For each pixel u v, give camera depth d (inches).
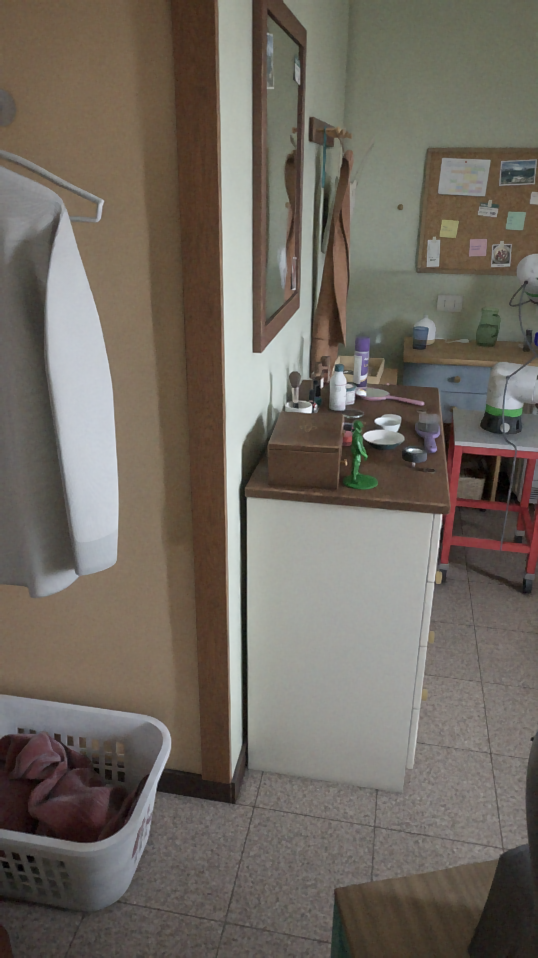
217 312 52.92
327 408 84.43
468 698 87.86
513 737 81.94
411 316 137.41
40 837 57.07
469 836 69.81
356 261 135.35
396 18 119.07
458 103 122.14
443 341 135.24
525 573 108.33
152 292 53.99
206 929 61.15
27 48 48.95
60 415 44.98
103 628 67.78
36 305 45.30
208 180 49.39
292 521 64.34
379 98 124.06
